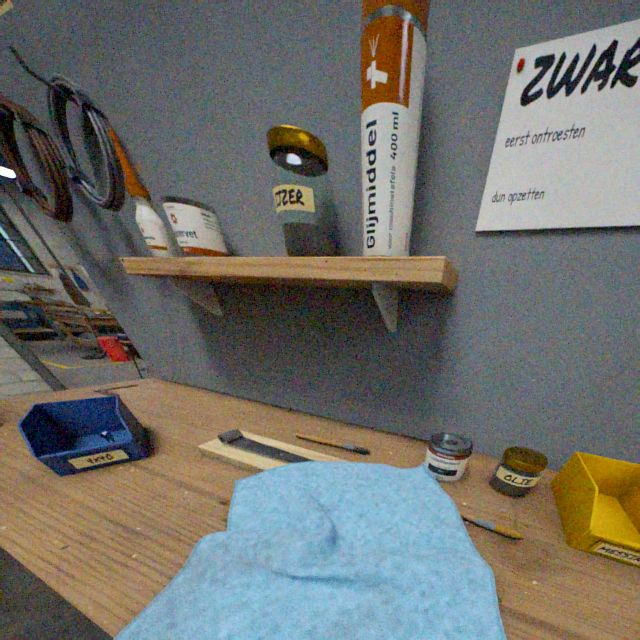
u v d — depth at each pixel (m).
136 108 0.345
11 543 0.242
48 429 0.365
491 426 0.436
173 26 0.280
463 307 0.340
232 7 0.255
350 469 0.356
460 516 0.303
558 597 0.232
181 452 0.409
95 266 0.576
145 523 0.275
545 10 0.194
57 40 0.331
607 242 0.255
